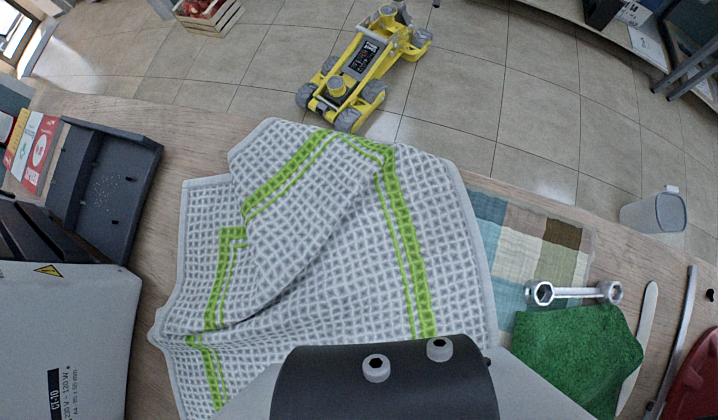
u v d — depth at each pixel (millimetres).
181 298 227
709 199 868
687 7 715
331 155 241
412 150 232
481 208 222
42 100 366
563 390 159
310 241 216
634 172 988
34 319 118
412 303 214
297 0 1394
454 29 1231
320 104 1097
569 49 1137
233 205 247
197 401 219
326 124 1216
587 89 1089
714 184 870
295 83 1278
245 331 203
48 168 315
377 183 234
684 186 920
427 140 1146
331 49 1290
